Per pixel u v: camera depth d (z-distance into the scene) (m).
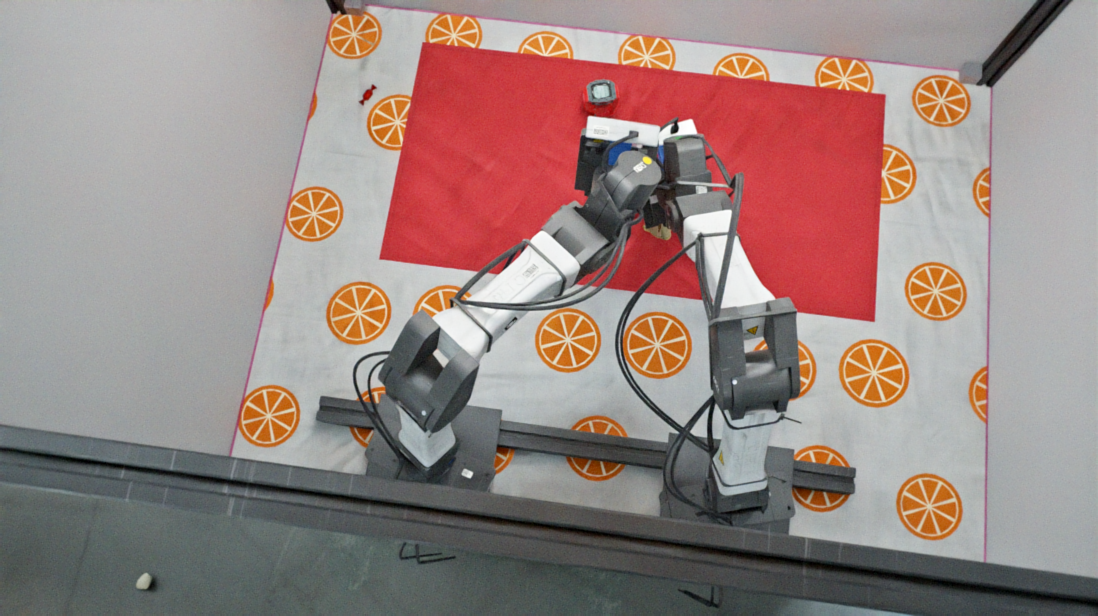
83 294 0.935
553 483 1.349
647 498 1.341
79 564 2.216
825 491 1.327
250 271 1.362
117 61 0.942
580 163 1.137
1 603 2.195
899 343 1.396
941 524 1.323
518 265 0.966
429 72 1.535
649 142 1.048
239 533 2.229
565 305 0.909
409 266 1.444
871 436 1.359
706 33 1.518
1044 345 1.218
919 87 1.511
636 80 1.524
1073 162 1.203
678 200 1.102
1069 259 1.181
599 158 1.105
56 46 0.841
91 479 0.432
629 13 1.492
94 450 0.436
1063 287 1.187
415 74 1.535
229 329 1.313
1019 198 1.352
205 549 2.220
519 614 2.166
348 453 1.367
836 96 1.509
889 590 0.412
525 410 1.379
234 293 1.314
